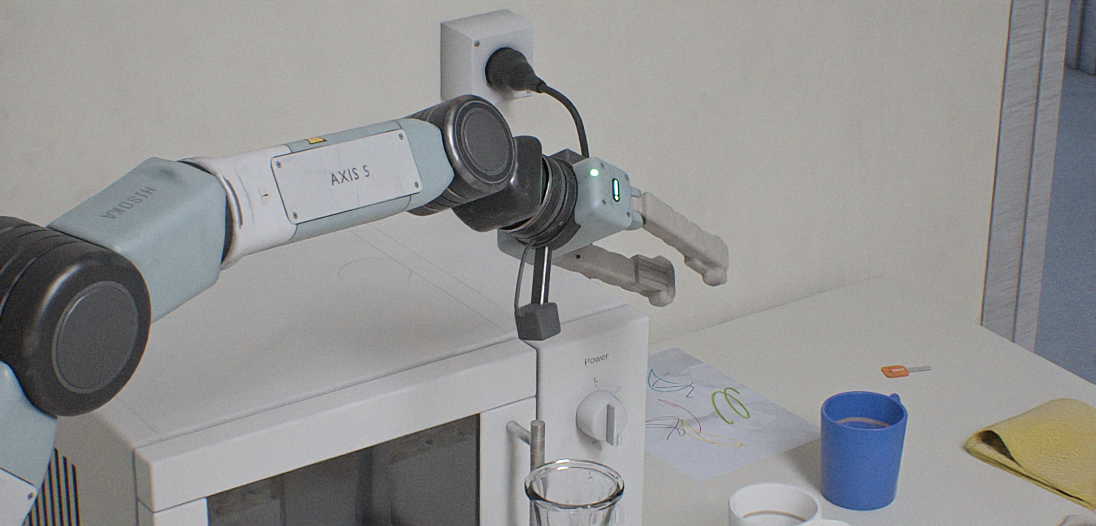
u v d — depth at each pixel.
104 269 1.473
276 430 1.937
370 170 1.684
